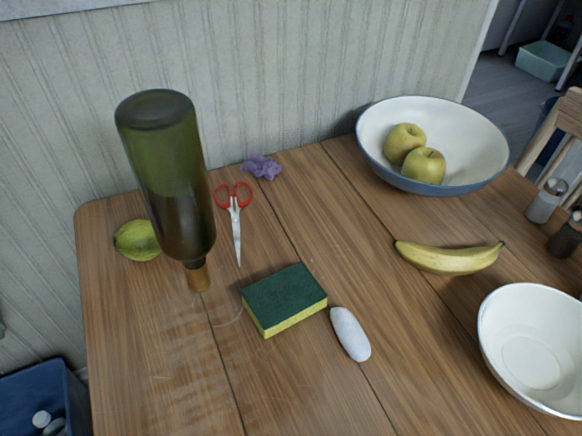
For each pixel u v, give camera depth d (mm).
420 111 817
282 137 828
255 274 608
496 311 538
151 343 531
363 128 767
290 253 636
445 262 591
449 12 784
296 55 710
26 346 945
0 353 925
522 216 701
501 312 542
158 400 482
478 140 767
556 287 602
